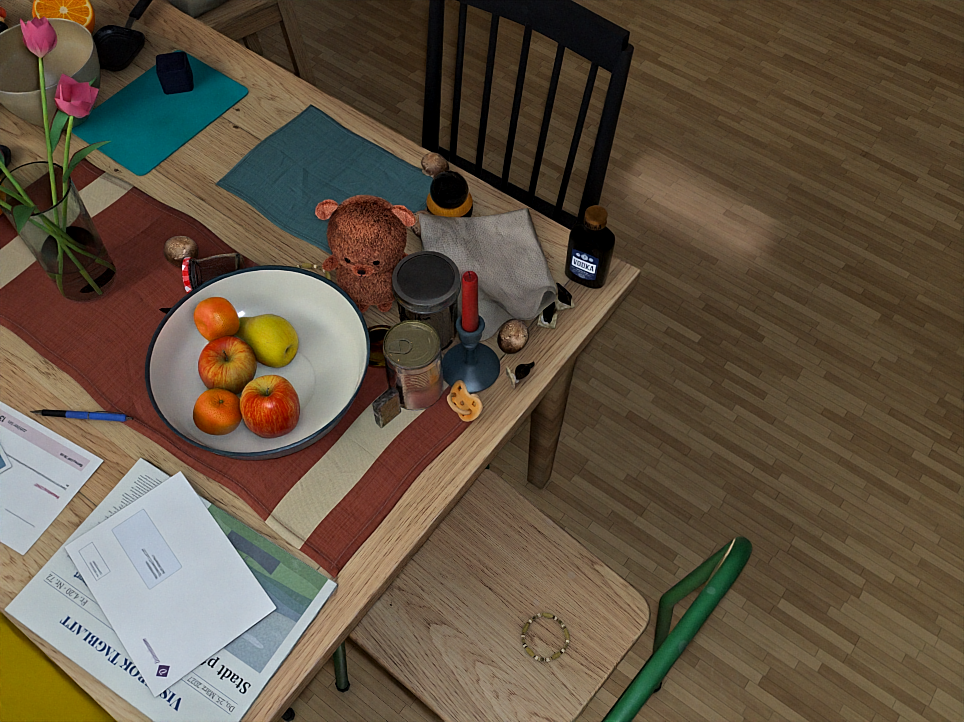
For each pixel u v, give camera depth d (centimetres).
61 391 126.2
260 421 116.8
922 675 178.4
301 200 144.3
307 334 129.0
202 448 112.2
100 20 166.9
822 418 208.1
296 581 111.6
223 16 211.2
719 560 116.5
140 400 125.2
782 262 231.5
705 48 273.7
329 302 127.3
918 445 204.5
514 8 155.4
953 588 187.5
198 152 149.8
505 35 276.5
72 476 119.3
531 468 192.9
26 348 129.8
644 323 221.6
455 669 134.5
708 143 253.1
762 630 182.9
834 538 193.1
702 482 199.7
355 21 279.7
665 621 144.3
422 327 118.8
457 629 137.5
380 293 130.4
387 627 137.7
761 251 233.3
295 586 111.3
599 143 160.8
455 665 134.8
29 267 137.2
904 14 282.0
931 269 230.4
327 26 278.5
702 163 249.2
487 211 143.3
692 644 181.4
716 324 221.5
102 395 125.6
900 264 231.2
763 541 192.7
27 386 126.6
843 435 205.8
